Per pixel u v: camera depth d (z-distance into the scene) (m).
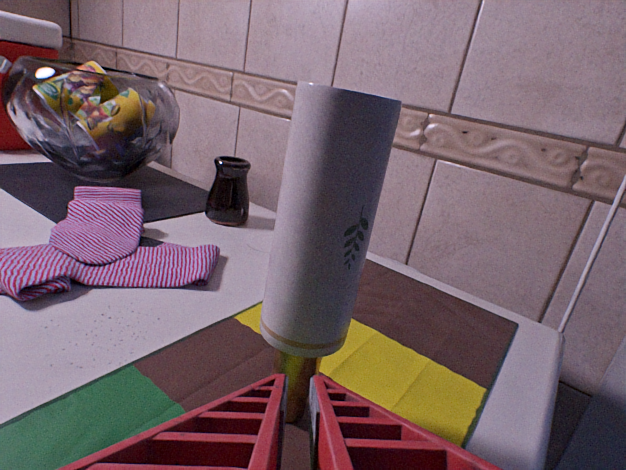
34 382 0.255
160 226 0.523
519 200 0.540
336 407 0.103
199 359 0.301
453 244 0.602
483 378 0.345
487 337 0.411
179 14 0.835
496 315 0.462
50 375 0.263
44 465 0.206
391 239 0.659
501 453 0.272
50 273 0.342
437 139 0.587
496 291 0.580
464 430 0.285
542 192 0.522
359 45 0.625
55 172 0.637
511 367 0.370
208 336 0.328
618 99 0.461
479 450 0.271
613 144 0.472
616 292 0.498
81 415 0.238
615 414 0.514
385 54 0.605
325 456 0.076
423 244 0.629
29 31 0.676
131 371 0.277
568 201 0.508
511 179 0.541
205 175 0.886
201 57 0.823
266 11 0.711
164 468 0.058
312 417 0.114
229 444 0.071
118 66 0.993
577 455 0.550
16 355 0.273
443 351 0.373
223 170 0.546
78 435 0.226
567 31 0.475
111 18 0.968
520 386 0.346
